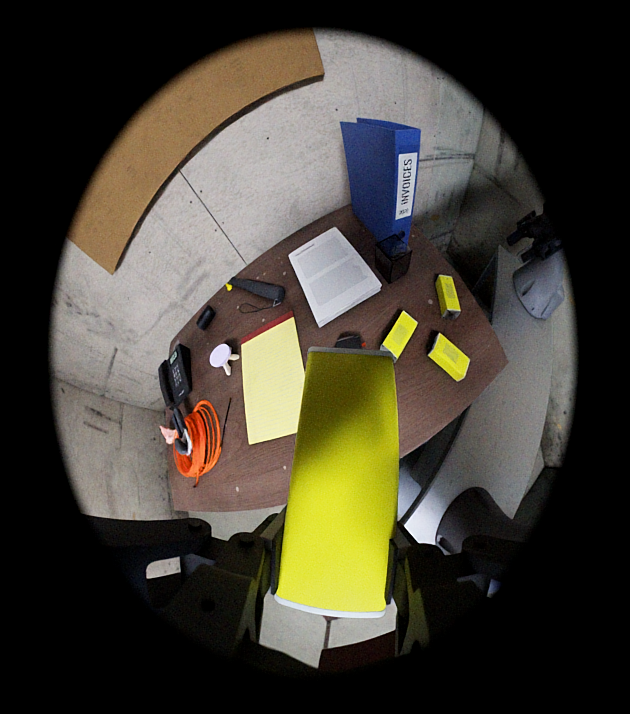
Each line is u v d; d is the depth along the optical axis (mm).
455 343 315
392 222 345
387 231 388
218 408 480
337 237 504
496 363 256
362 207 462
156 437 1203
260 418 414
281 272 566
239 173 393
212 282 690
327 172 495
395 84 196
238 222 537
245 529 965
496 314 373
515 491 185
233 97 178
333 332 430
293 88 216
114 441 698
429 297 370
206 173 338
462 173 498
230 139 289
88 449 406
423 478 538
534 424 208
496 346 265
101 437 573
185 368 559
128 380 795
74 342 293
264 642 474
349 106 287
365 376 70
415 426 302
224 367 486
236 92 169
